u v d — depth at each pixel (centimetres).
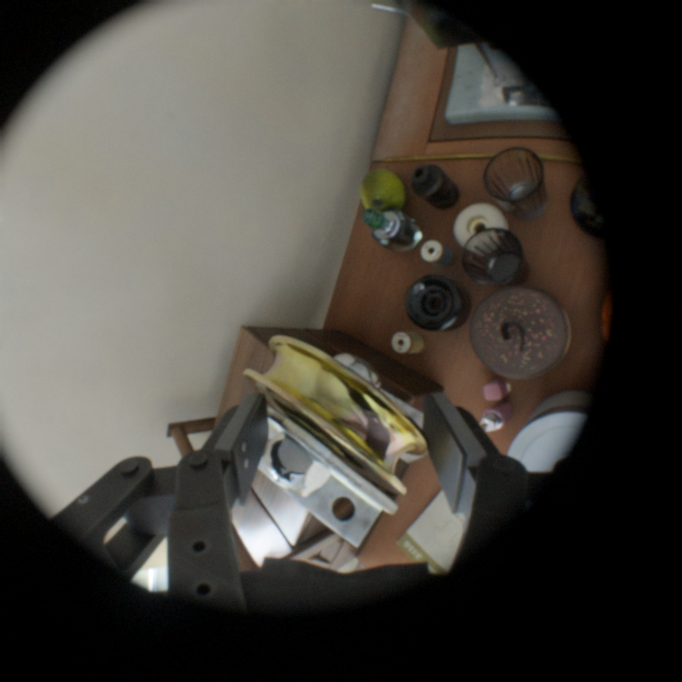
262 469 16.8
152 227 32.3
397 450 9.6
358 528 14.1
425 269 38.0
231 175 36.1
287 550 25.0
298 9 34.0
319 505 15.2
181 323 37.7
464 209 34.6
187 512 5.3
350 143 46.0
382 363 36.8
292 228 44.0
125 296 32.6
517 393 27.9
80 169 26.5
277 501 27.1
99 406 34.0
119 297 32.3
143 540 6.7
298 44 35.8
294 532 24.7
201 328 39.6
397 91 43.9
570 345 24.5
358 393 9.2
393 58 46.4
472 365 32.0
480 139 33.9
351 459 11.9
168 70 28.2
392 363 37.9
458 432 7.8
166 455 41.8
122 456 37.5
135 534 6.9
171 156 31.3
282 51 34.8
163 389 38.7
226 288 40.2
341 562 35.6
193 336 39.2
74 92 23.9
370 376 11.6
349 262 48.5
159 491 7.0
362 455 8.0
